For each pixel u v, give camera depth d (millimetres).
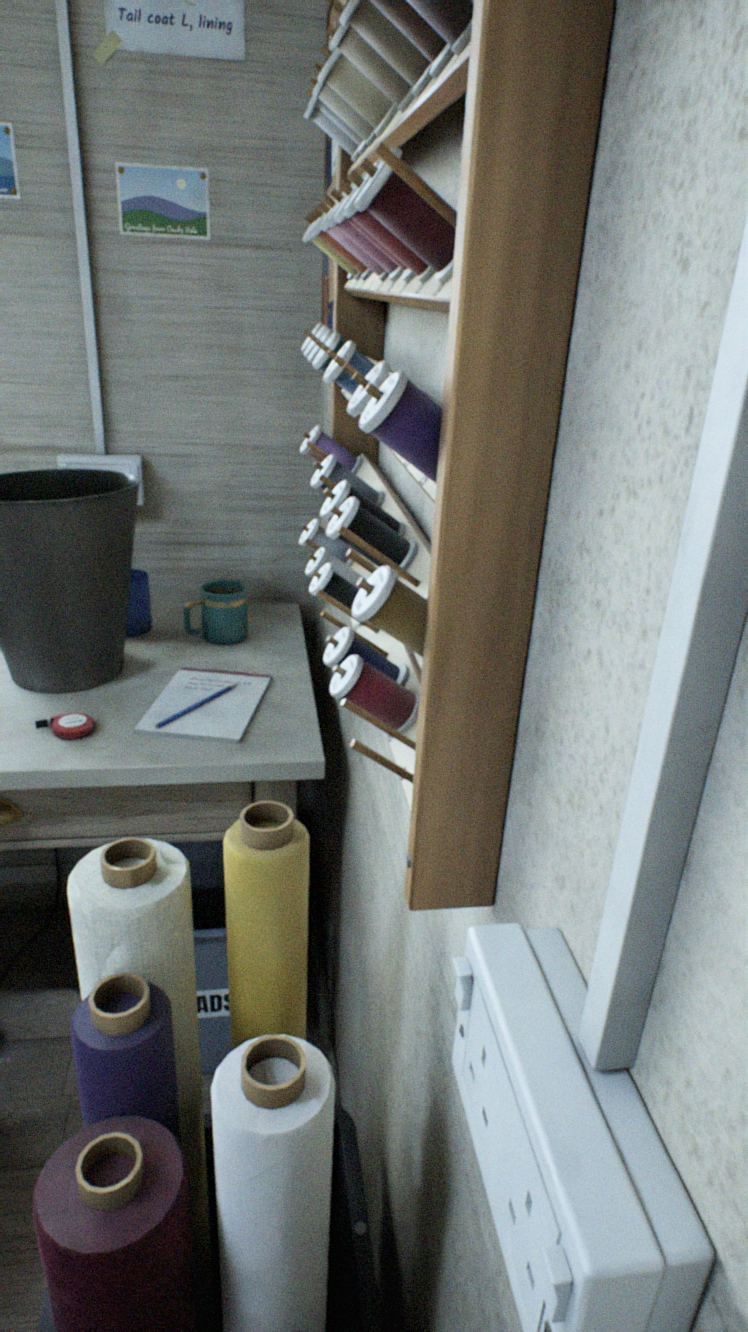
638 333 292
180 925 659
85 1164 557
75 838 1164
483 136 315
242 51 1304
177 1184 556
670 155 268
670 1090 278
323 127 720
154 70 1302
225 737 1141
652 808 255
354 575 786
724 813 244
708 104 246
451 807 444
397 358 757
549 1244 271
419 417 381
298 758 1116
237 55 1305
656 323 279
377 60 490
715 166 243
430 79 455
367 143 645
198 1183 793
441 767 432
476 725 425
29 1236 1269
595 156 325
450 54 409
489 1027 337
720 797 245
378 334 821
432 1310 670
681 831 260
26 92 1291
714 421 217
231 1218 550
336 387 837
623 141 301
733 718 238
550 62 308
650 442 285
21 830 1144
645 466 288
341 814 1299
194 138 1347
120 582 1248
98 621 1233
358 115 627
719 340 242
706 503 221
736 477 213
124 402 1499
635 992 287
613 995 286
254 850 644
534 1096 293
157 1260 541
